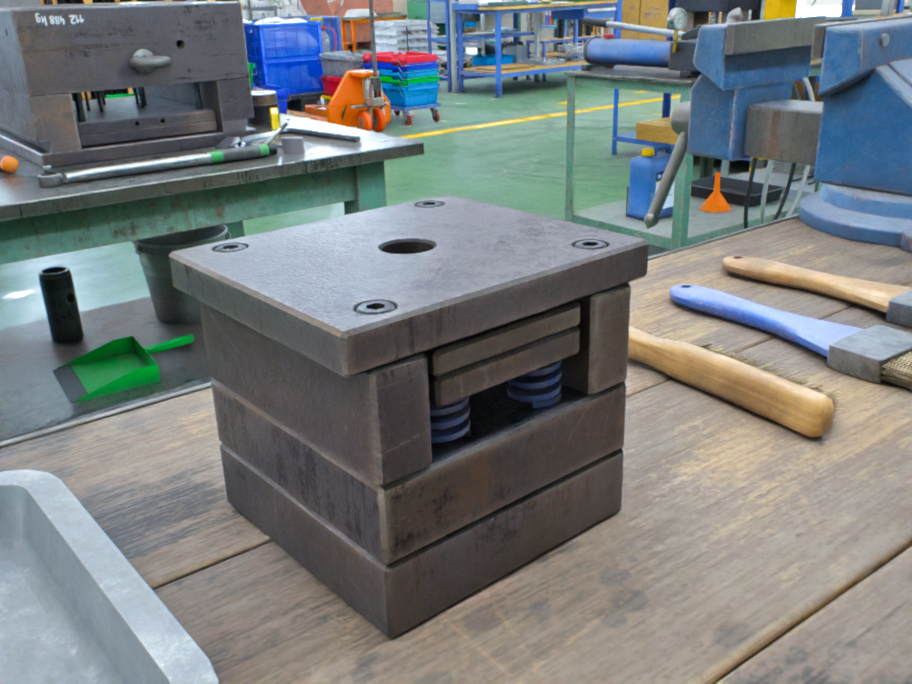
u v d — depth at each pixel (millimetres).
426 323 301
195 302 2631
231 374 380
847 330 564
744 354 570
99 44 1965
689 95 2994
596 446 382
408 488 316
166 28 2038
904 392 513
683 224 3162
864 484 423
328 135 2238
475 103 8456
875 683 307
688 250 788
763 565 368
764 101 943
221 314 372
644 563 372
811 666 315
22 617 350
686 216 3159
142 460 467
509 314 326
